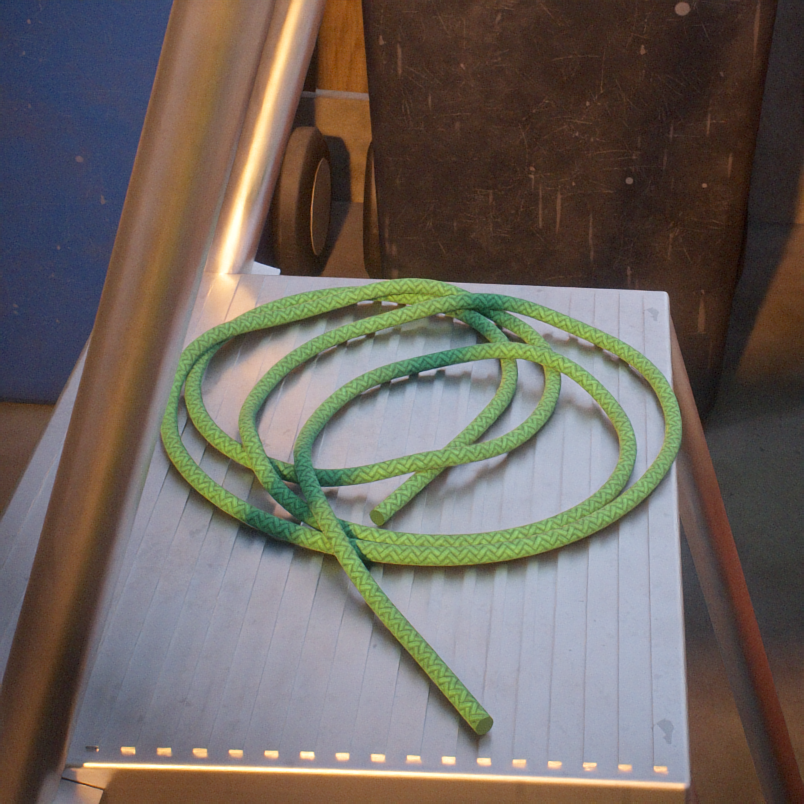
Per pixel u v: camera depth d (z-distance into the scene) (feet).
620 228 6.600
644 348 2.697
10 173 6.548
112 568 1.783
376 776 1.955
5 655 2.092
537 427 2.477
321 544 2.243
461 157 6.451
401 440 2.466
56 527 1.752
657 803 1.960
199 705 2.029
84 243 6.671
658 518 2.335
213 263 2.845
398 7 6.164
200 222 1.614
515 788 1.957
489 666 2.088
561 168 6.475
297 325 2.714
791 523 6.645
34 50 6.298
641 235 6.616
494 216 6.572
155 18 6.201
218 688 2.047
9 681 1.839
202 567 2.231
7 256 6.724
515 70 6.283
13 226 6.658
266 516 2.277
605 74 6.293
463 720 2.019
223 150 1.586
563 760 1.973
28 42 6.285
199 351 2.576
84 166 6.511
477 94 6.328
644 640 2.141
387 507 2.302
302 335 2.697
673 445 2.444
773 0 6.205
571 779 1.953
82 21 6.229
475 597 2.197
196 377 2.545
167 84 1.555
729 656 3.131
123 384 1.672
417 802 1.968
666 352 2.690
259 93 2.720
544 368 2.608
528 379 2.613
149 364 1.668
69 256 6.704
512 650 2.118
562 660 2.101
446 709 2.033
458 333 2.716
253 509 2.289
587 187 6.515
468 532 2.304
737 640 3.106
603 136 6.413
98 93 6.361
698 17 6.188
